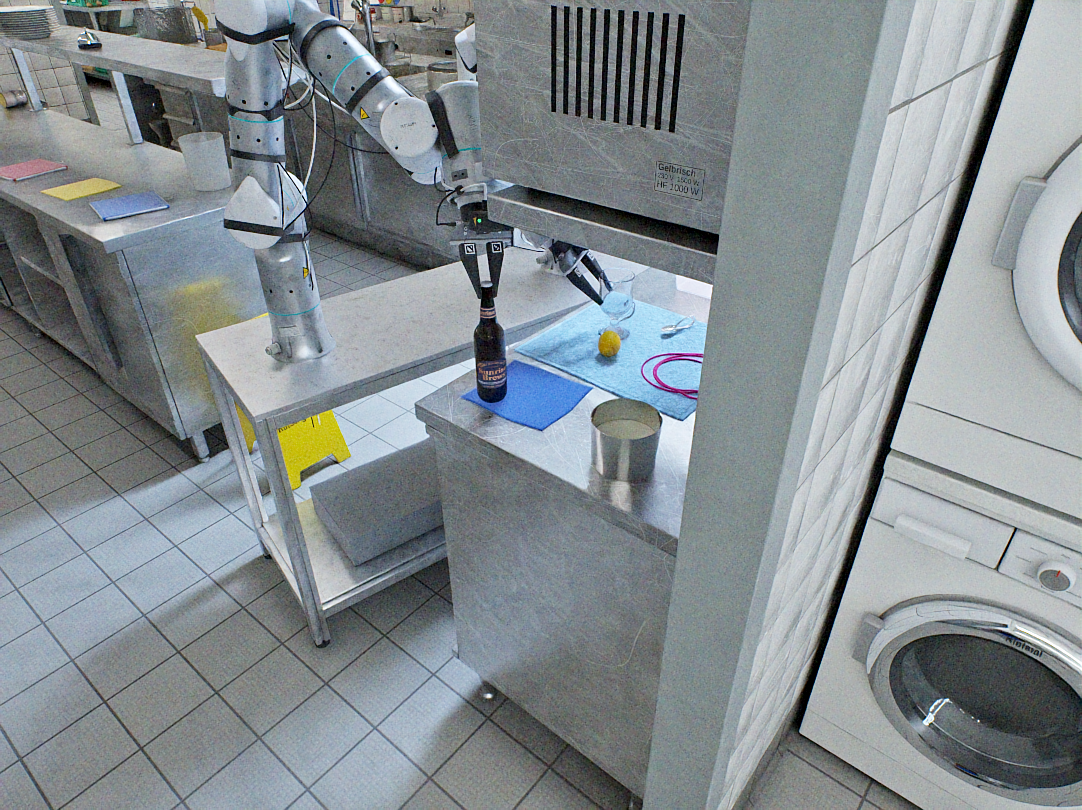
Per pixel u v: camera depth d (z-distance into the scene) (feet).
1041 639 4.008
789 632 4.148
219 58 8.401
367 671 6.392
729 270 2.406
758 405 2.565
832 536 4.128
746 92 2.116
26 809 5.422
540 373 4.872
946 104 2.698
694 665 3.446
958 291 3.557
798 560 3.588
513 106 3.272
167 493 8.417
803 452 2.764
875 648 4.749
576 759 5.703
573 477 3.975
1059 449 3.573
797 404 2.465
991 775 4.623
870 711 5.212
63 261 8.358
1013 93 3.079
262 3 4.226
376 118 4.390
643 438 3.776
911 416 3.995
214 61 8.222
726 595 3.094
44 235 8.395
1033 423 3.598
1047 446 3.628
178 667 6.445
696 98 2.702
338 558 6.859
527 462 4.104
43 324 10.553
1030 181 3.097
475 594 5.208
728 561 2.998
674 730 3.793
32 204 7.963
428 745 5.812
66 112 22.007
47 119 11.451
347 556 6.868
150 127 18.719
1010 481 3.801
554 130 3.183
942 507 4.160
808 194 2.129
